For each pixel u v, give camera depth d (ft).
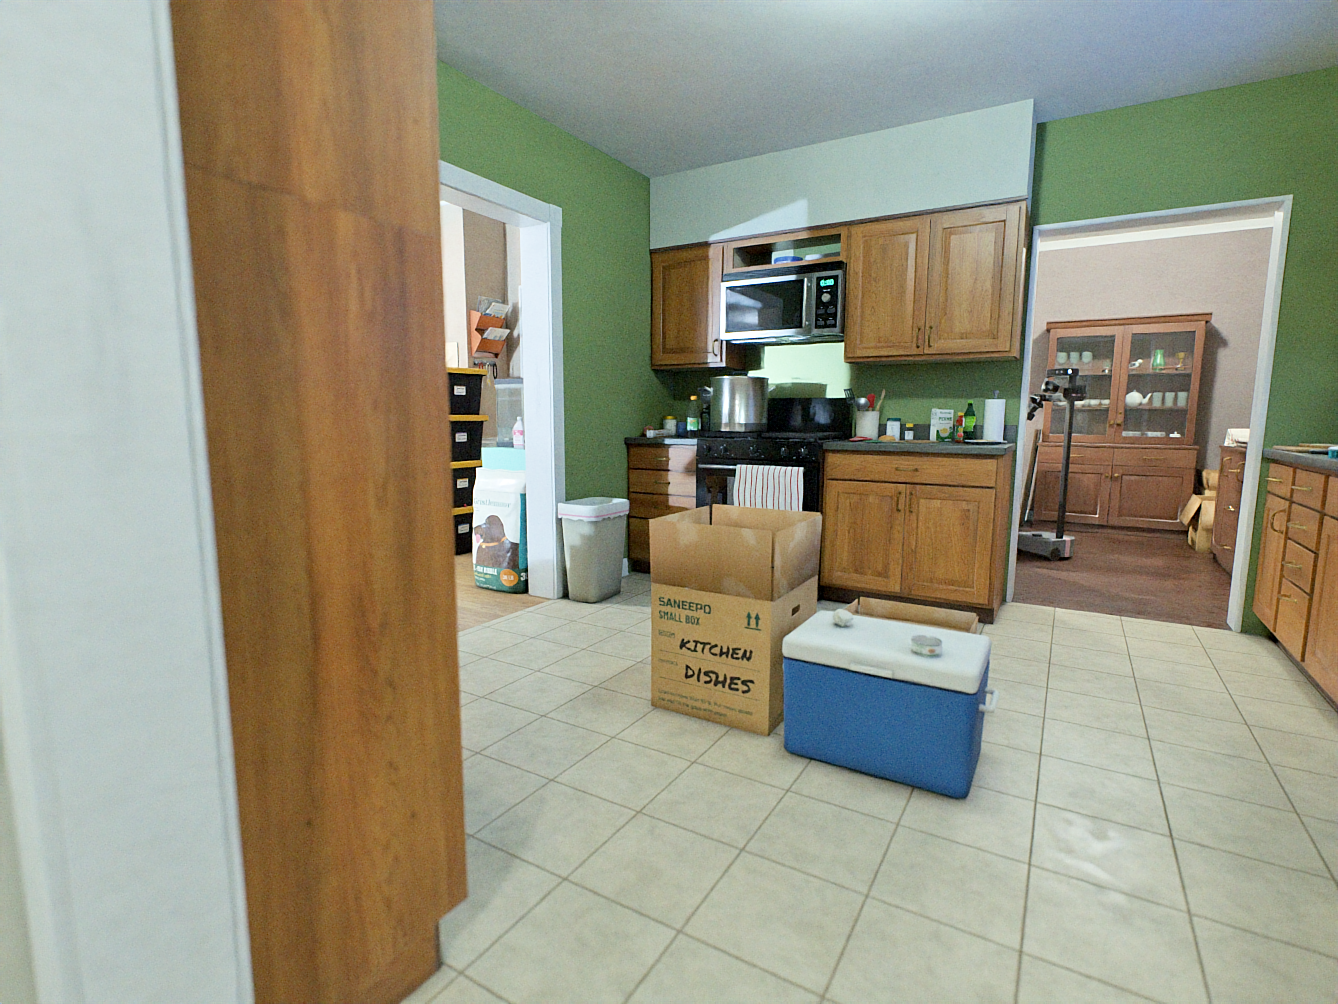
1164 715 7.846
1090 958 4.314
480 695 8.295
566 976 4.152
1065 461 16.055
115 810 2.420
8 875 2.404
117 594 2.379
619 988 4.068
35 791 2.234
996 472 10.737
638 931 4.518
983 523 10.877
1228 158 10.366
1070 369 15.678
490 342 17.480
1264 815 5.879
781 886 4.958
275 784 3.216
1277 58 9.460
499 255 17.966
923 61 9.593
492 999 3.986
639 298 14.378
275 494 3.118
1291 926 4.595
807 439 13.335
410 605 3.812
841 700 6.519
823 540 12.362
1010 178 10.958
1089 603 12.560
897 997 4.016
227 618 2.976
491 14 8.525
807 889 4.928
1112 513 19.931
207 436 2.855
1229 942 4.452
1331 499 7.872
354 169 3.337
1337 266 9.880
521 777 6.426
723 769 6.593
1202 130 10.486
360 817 3.631
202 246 2.788
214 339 2.852
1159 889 4.949
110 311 2.304
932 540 11.316
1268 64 9.621
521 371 18.205
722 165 13.485
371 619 3.602
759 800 6.065
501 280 18.092
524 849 5.363
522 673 9.008
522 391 18.266
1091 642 10.380
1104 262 20.639
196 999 2.702
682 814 5.845
